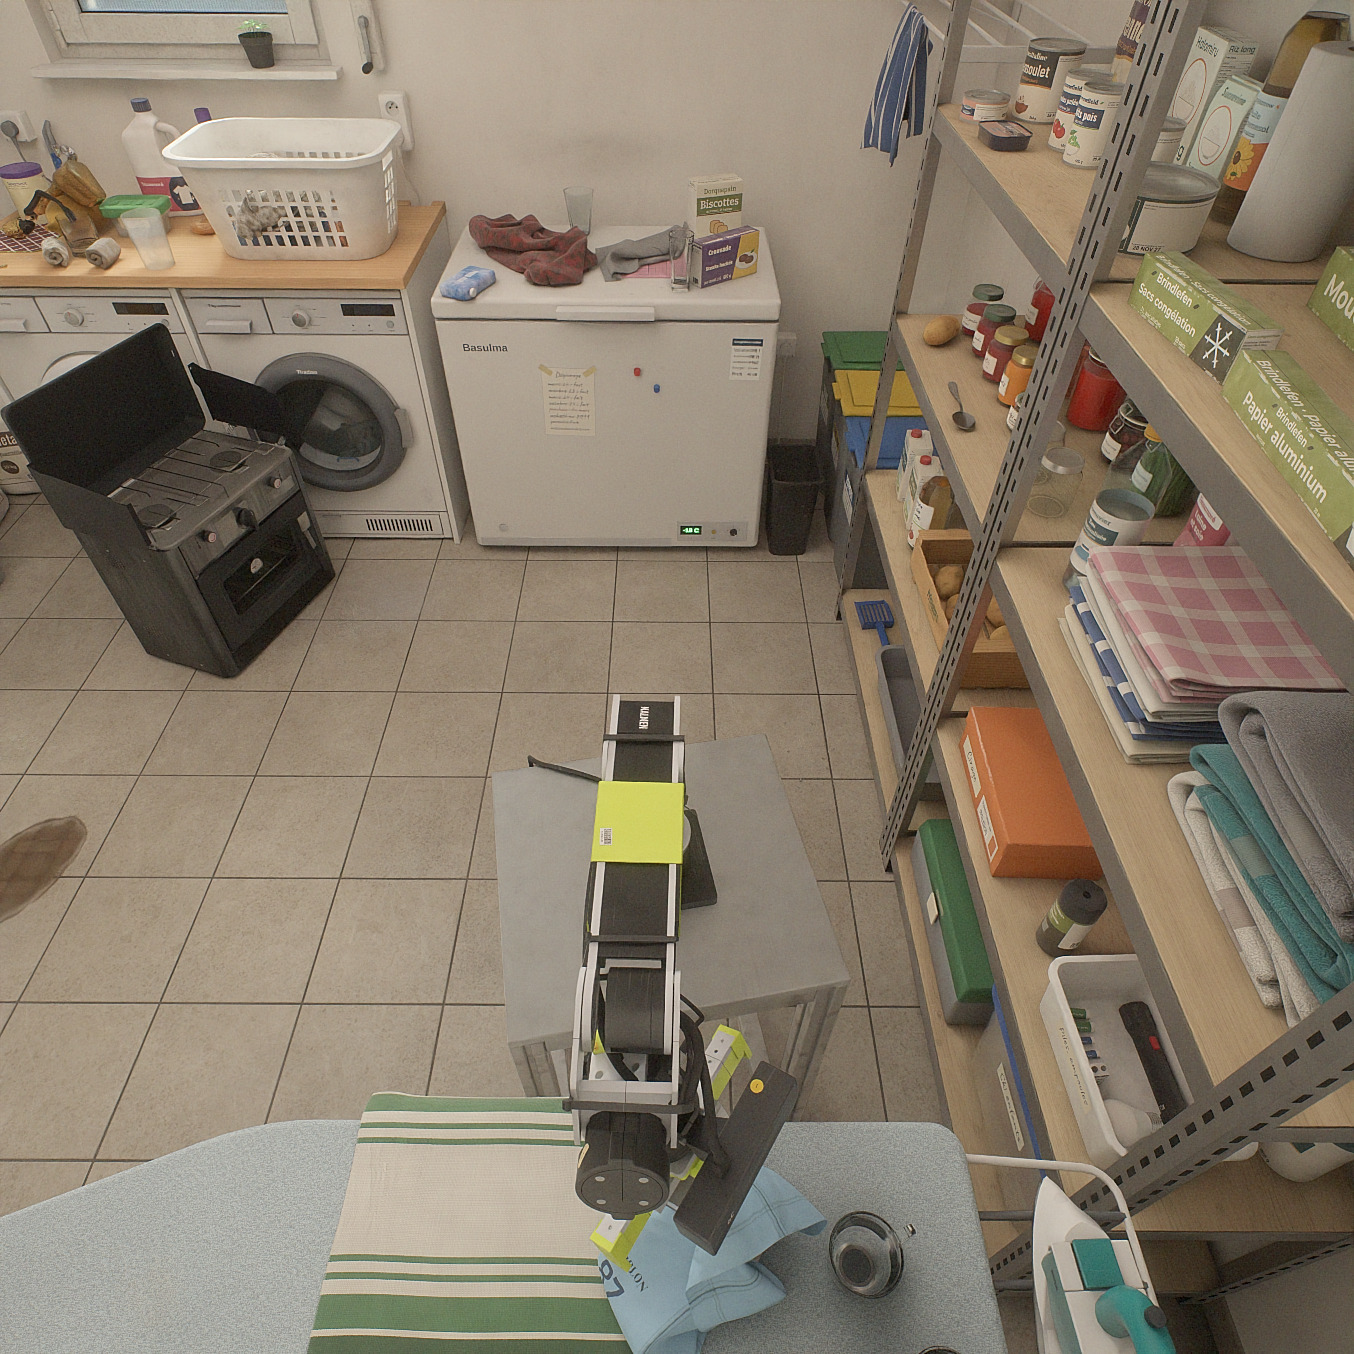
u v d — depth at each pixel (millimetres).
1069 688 1193
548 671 2532
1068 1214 775
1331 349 981
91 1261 783
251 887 2033
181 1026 1806
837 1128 865
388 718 2403
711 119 2549
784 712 2425
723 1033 727
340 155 2619
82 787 2231
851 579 2620
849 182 2669
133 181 2672
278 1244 793
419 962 1906
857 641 2482
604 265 2437
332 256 2351
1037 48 1557
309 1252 789
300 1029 1803
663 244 2510
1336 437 756
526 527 2827
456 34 2403
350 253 2344
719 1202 578
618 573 2847
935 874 1794
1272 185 1123
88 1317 755
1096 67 1893
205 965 1899
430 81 2483
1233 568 1169
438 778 2258
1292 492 782
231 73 2411
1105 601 1162
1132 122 979
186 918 1977
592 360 2415
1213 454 834
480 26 2390
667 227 2664
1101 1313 704
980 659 1705
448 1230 799
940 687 1655
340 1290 767
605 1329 749
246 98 2514
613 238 2598
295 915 1983
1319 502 747
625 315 2285
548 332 2357
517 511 2782
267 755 2308
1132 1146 1175
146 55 2494
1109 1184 847
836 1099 1713
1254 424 844
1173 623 1087
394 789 2233
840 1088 1727
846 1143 855
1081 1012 1288
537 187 2681
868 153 2612
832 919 1984
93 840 2120
